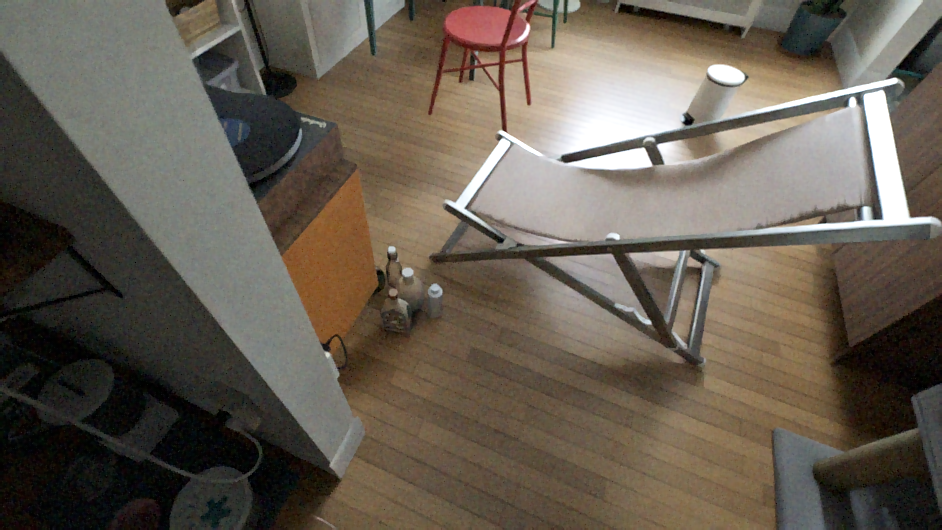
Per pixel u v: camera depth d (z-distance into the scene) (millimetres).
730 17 2938
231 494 1085
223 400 837
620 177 1545
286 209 878
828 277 1718
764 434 1330
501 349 1477
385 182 1973
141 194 377
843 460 1144
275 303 628
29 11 267
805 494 1198
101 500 1160
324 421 969
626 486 1227
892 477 1041
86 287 694
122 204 365
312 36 2330
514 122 2295
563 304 1598
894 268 1256
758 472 1262
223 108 923
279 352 685
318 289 1055
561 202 1526
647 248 1141
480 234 1797
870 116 1073
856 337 1307
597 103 2434
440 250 1683
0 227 465
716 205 1203
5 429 1128
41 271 750
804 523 1154
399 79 2520
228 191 471
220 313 524
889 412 1386
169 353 851
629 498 1208
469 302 1590
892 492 1209
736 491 1228
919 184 1273
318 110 2302
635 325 1463
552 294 1624
